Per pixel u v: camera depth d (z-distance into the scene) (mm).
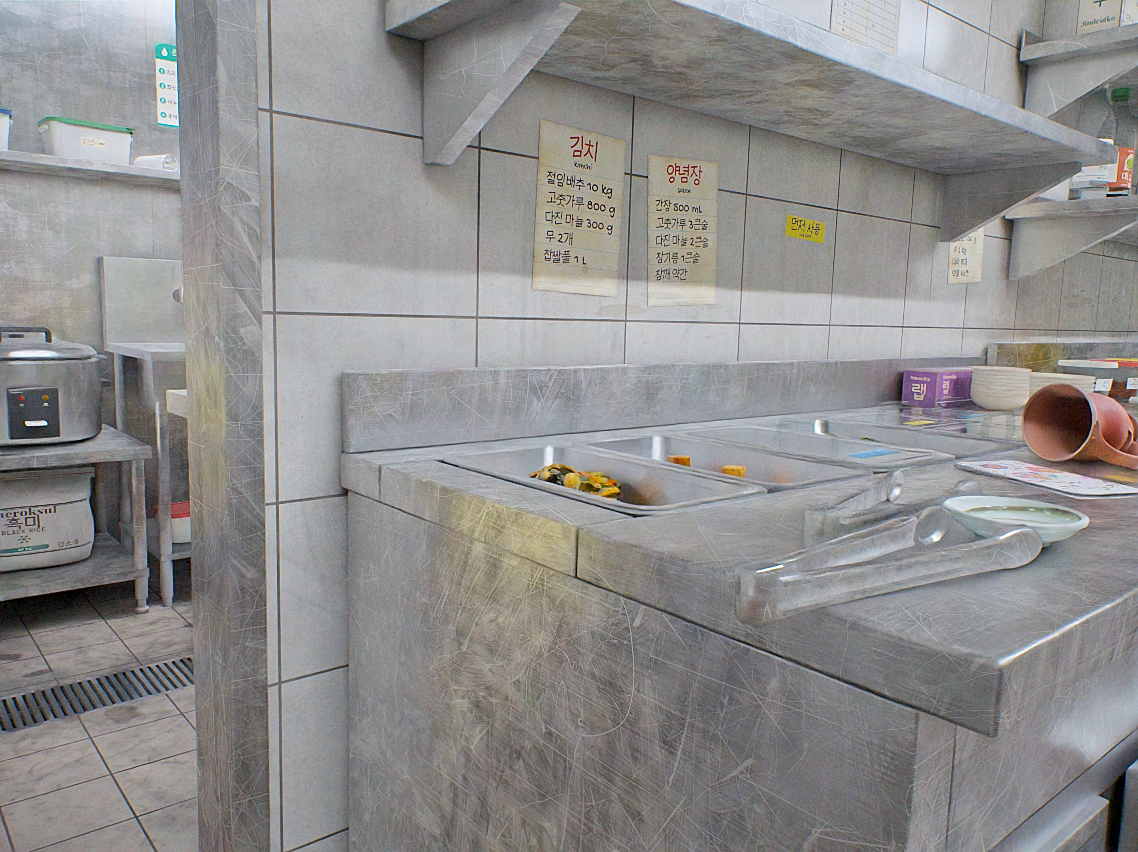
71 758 1917
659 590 584
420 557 833
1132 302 2500
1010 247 1959
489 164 1039
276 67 865
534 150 1079
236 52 836
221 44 826
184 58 895
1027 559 569
